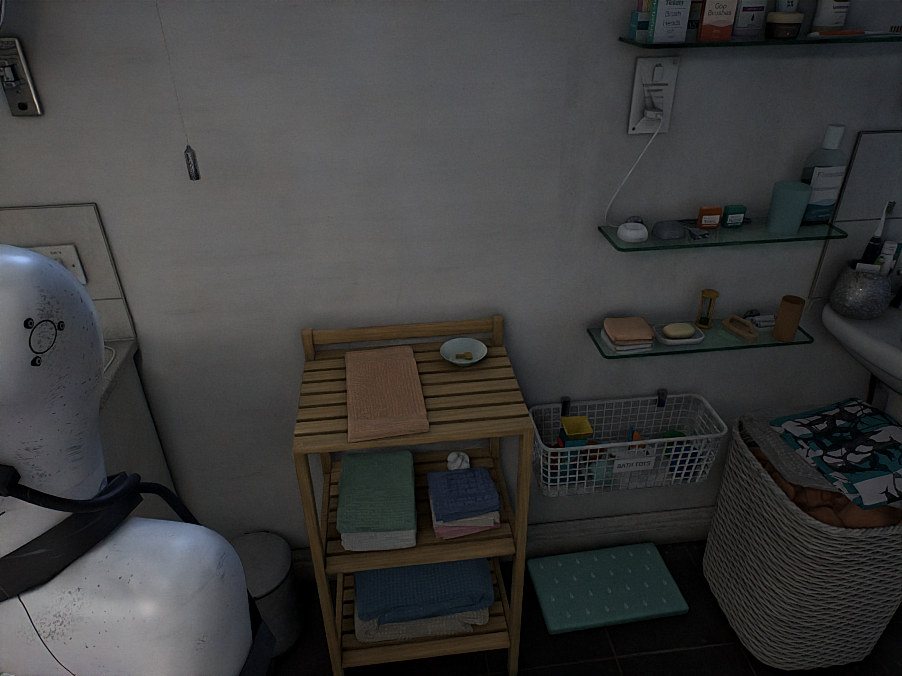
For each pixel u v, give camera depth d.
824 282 1.546
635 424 1.716
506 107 1.253
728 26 1.112
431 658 1.647
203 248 1.322
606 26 1.200
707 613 1.750
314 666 1.633
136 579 0.342
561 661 1.636
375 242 1.362
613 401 1.651
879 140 1.376
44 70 1.123
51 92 1.142
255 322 1.423
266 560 1.560
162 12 1.101
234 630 0.384
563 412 1.645
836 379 1.722
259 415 1.552
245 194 1.276
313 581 1.851
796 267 1.525
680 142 1.332
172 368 1.457
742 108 1.312
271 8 1.118
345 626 1.574
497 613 1.603
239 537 1.635
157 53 1.131
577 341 1.556
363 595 1.519
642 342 1.416
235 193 1.273
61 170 1.211
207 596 0.357
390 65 1.188
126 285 1.343
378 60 1.181
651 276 1.488
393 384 1.305
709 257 1.481
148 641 0.333
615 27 1.203
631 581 1.805
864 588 1.433
